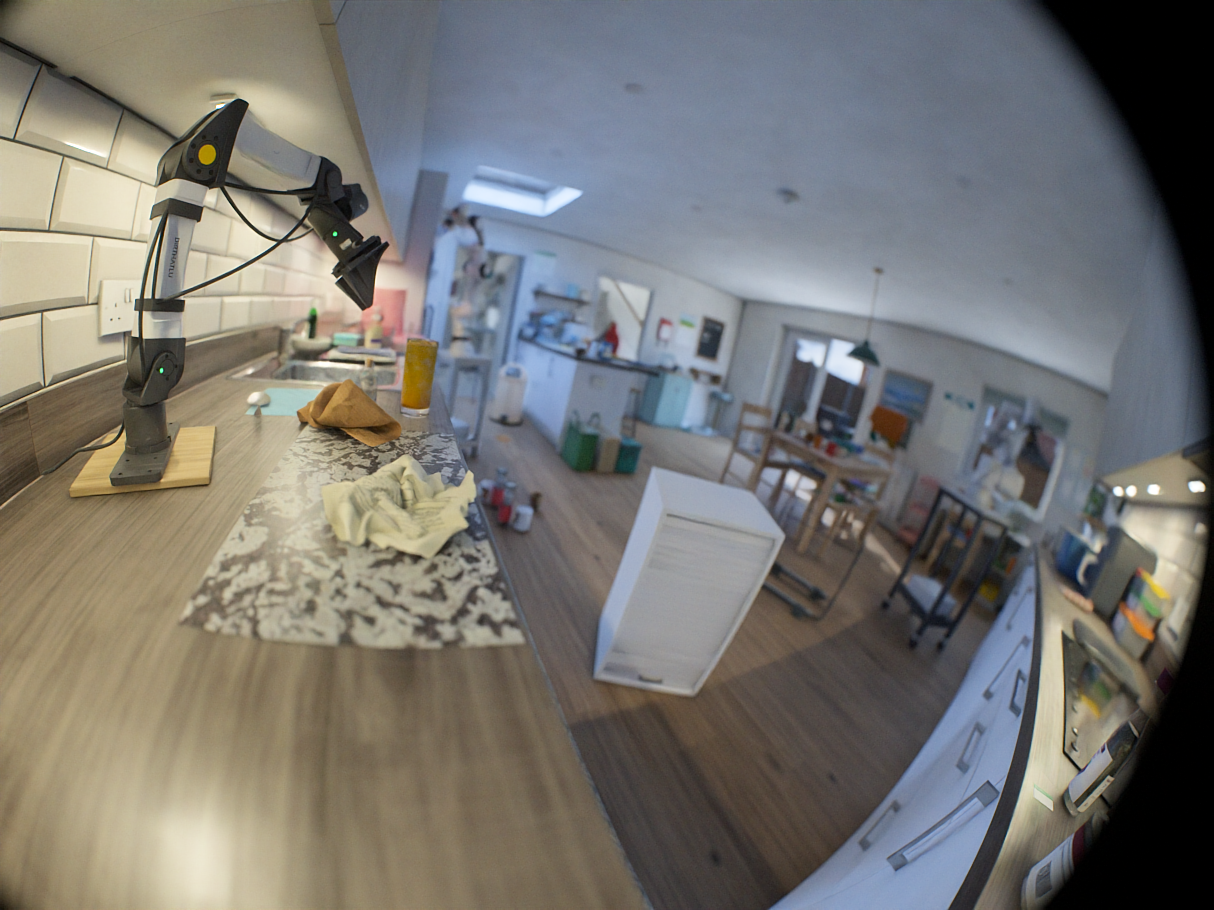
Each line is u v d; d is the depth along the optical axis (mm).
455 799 148
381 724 181
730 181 1957
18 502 191
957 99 341
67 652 118
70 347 286
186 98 254
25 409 208
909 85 459
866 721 993
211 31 147
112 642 148
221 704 154
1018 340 1449
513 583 1753
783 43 638
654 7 701
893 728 916
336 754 155
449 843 123
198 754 119
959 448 2486
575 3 767
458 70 1320
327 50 226
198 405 592
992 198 604
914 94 480
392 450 570
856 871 238
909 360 3106
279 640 215
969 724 373
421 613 276
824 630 1608
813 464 2429
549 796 157
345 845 108
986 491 1184
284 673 193
